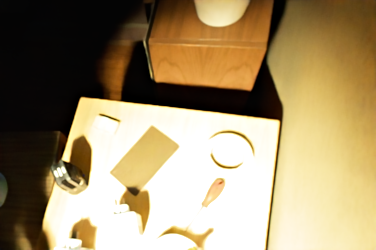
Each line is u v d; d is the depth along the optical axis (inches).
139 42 74.23
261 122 29.02
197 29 32.65
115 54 75.45
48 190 37.74
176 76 38.85
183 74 37.98
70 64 78.87
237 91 38.26
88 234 30.70
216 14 29.86
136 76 71.54
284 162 27.26
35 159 39.80
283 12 42.73
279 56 39.12
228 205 27.60
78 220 31.49
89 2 83.43
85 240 30.60
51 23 85.35
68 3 85.78
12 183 39.70
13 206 38.55
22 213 37.83
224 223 27.23
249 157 27.66
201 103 43.87
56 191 33.33
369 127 14.74
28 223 37.14
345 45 19.35
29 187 38.72
